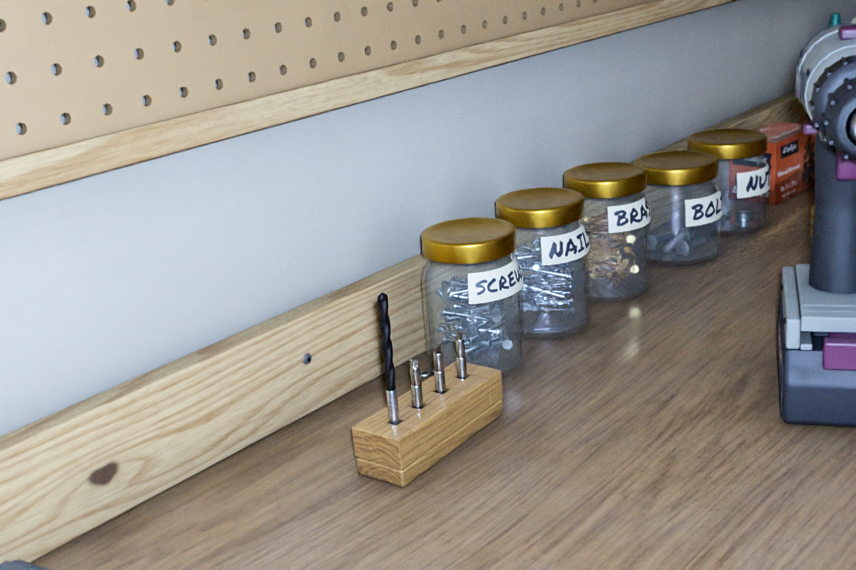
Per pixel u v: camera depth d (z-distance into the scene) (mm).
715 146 1021
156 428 654
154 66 605
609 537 584
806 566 547
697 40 1132
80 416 613
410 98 810
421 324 829
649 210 899
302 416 748
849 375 664
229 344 696
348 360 773
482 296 752
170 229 664
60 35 560
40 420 611
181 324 682
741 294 902
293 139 729
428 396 690
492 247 747
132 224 643
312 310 742
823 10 1368
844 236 690
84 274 624
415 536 600
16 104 548
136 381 652
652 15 997
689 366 778
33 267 599
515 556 574
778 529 579
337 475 670
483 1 814
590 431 698
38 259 600
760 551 562
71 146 571
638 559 564
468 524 607
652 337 832
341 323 762
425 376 797
